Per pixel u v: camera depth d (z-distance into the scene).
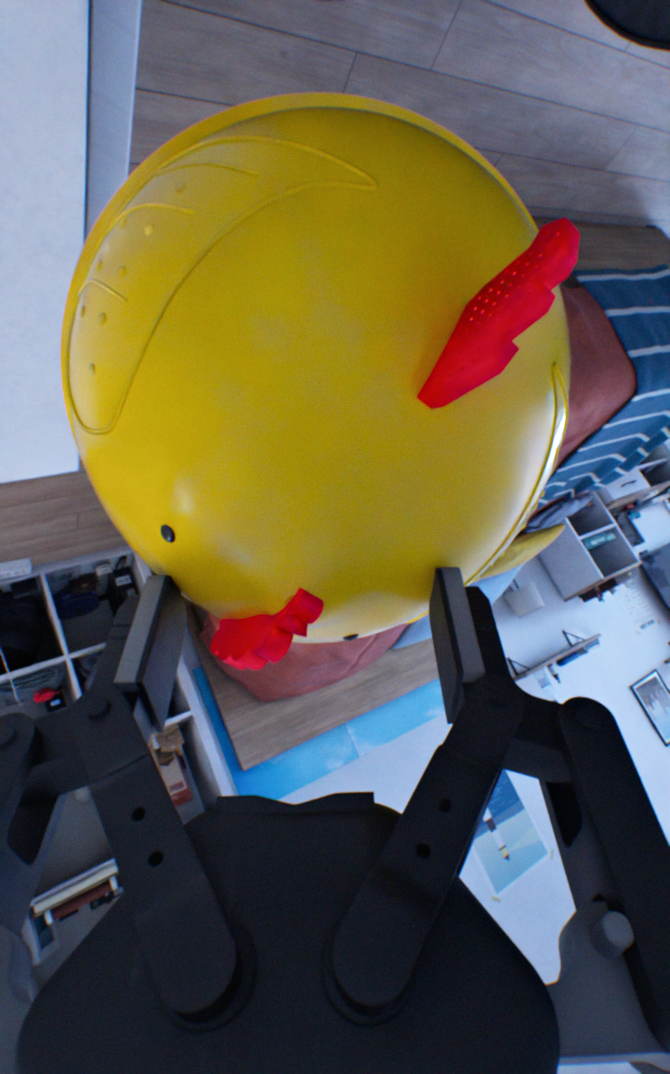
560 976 0.101
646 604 4.079
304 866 0.103
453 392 0.131
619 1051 0.089
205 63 0.961
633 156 1.635
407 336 0.136
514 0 1.096
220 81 0.995
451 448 0.146
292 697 2.723
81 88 0.271
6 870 0.111
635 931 0.094
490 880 2.732
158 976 0.084
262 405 0.132
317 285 0.132
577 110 1.398
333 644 2.380
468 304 0.142
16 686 2.022
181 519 0.142
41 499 1.845
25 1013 0.093
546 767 0.129
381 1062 0.084
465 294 0.144
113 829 0.103
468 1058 0.084
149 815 0.104
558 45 1.221
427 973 0.091
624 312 1.531
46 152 0.288
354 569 0.140
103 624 2.596
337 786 2.663
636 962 0.094
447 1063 0.083
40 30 0.246
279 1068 0.083
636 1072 2.153
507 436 0.157
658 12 0.335
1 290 0.342
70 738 0.127
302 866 0.103
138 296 0.138
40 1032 0.087
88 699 0.128
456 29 1.095
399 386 0.137
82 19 0.249
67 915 2.032
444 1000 0.089
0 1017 0.093
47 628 2.497
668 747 3.544
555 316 0.169
